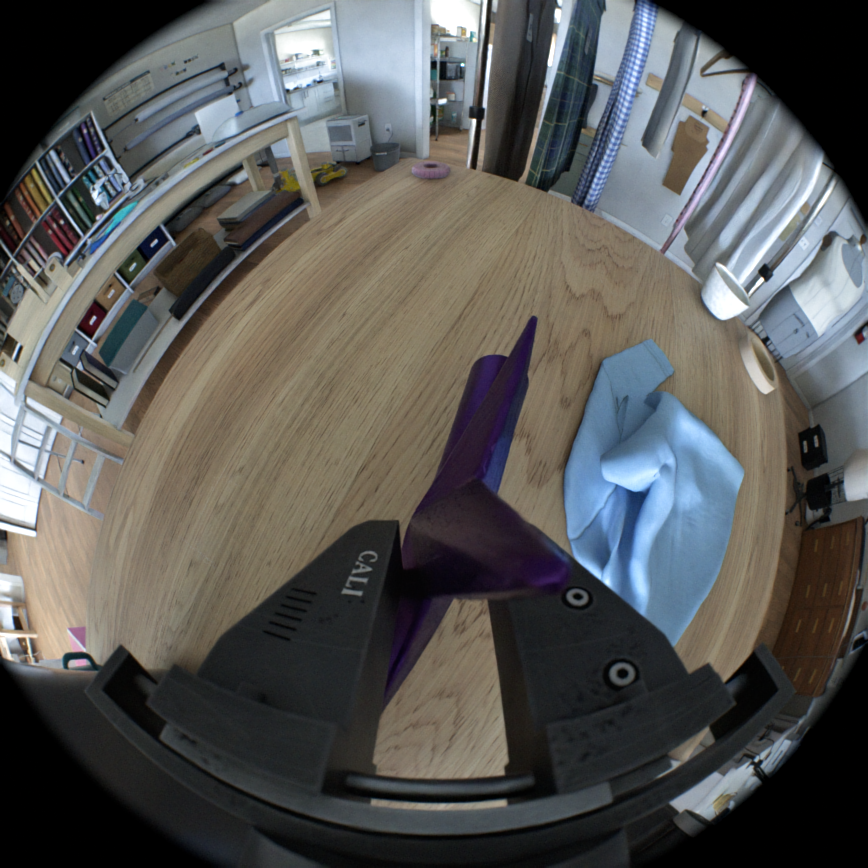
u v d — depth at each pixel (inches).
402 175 13.87
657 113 6.80
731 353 10.17
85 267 16.80
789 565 32.69
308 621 2.08
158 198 23.87
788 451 44.58
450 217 12.03
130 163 31.36
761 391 9.49
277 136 35.60
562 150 14.90
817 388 40.55
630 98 5.02
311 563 2.88
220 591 6.88
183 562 7.06
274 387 9.02
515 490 8.05
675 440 7.82
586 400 8.95
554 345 9.60
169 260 45.78
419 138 70.42
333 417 8.70
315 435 8.52
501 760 5.09
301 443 8.43
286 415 8.71
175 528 7.41
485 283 10.47
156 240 59.98
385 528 3.60
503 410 4.05
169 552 7.11
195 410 8.78
